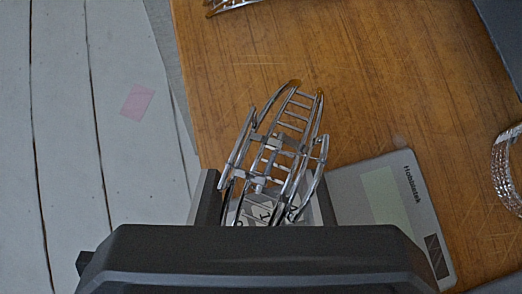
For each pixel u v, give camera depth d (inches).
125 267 4.70
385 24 12.77
